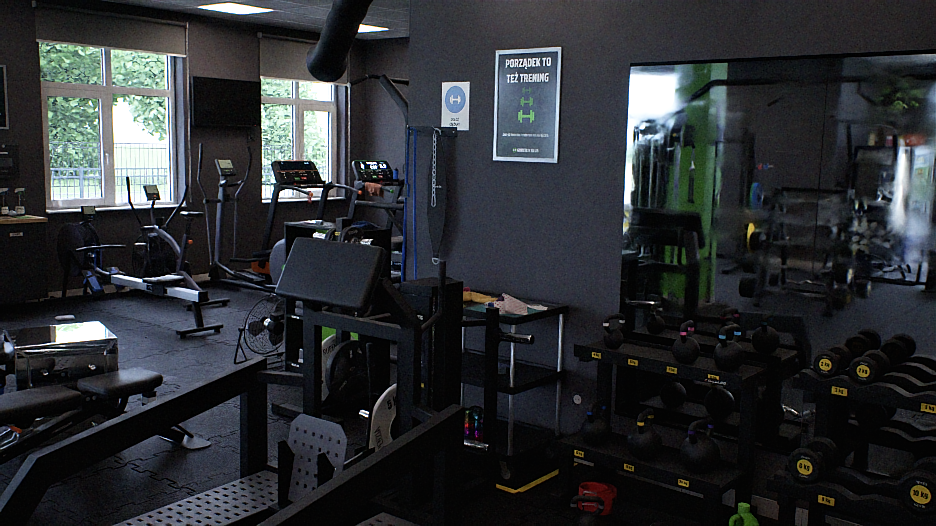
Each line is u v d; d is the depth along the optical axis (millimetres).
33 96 8887
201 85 10250
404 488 3783
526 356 5061
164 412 3793
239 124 10707
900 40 3709
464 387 5375
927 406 3426
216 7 9594
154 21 9759
